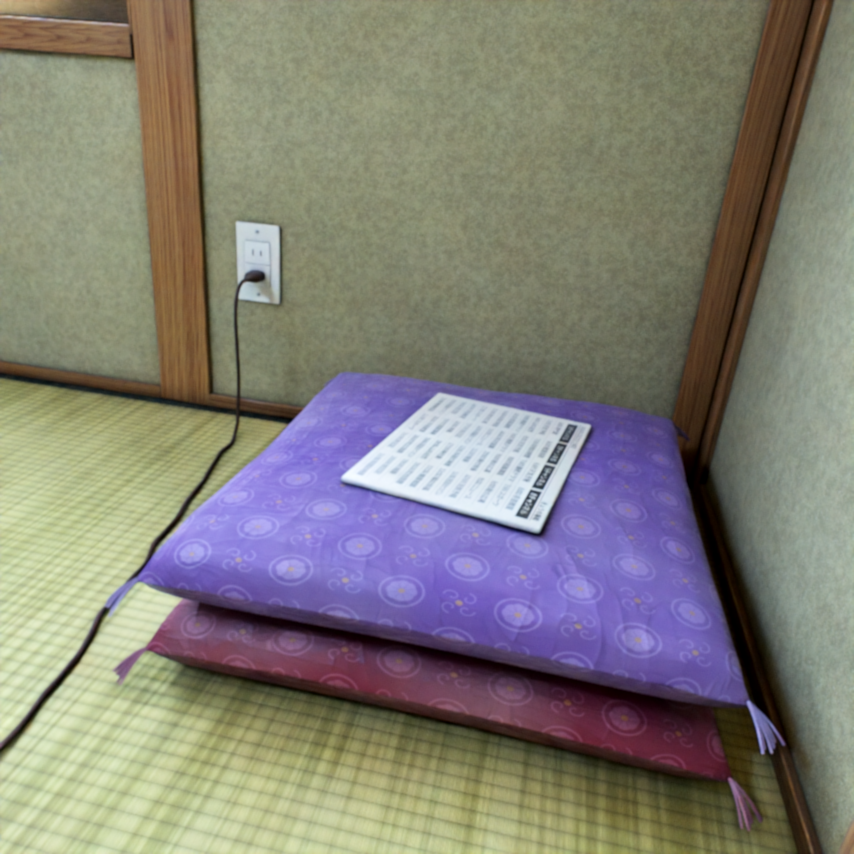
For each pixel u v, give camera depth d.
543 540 0.680
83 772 0.584
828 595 0.603
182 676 0.688
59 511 0.934
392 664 0.640
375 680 0.640
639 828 0.576
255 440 1.169
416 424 0.883
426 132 1.038
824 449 0.660
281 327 1.203
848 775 0.523
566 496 0.752
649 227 1.026
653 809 0.593
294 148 1.085
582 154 1.007
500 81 0.993
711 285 1.029
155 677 0.684
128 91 1.103
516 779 0.610
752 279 0.969
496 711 0.623
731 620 0.832
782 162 0.909
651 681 0.572
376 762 0.615
